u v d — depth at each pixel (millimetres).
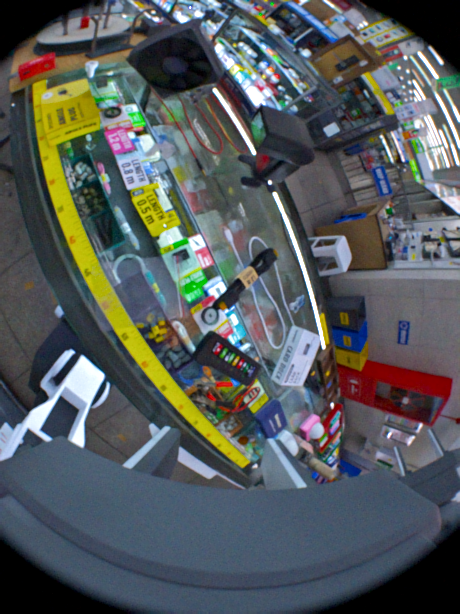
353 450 3158
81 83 108
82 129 150
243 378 310
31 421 215
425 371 1239
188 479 1309
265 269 327
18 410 571
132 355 234
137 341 237
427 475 72
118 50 112
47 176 148
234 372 299
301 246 399
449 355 941
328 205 2192
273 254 317
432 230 1458
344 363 1990
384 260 1447
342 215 2350
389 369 1615
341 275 1880
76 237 186
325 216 2135
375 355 1828
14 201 588
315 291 432
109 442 970
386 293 1427
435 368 1114
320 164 2137
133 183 216
